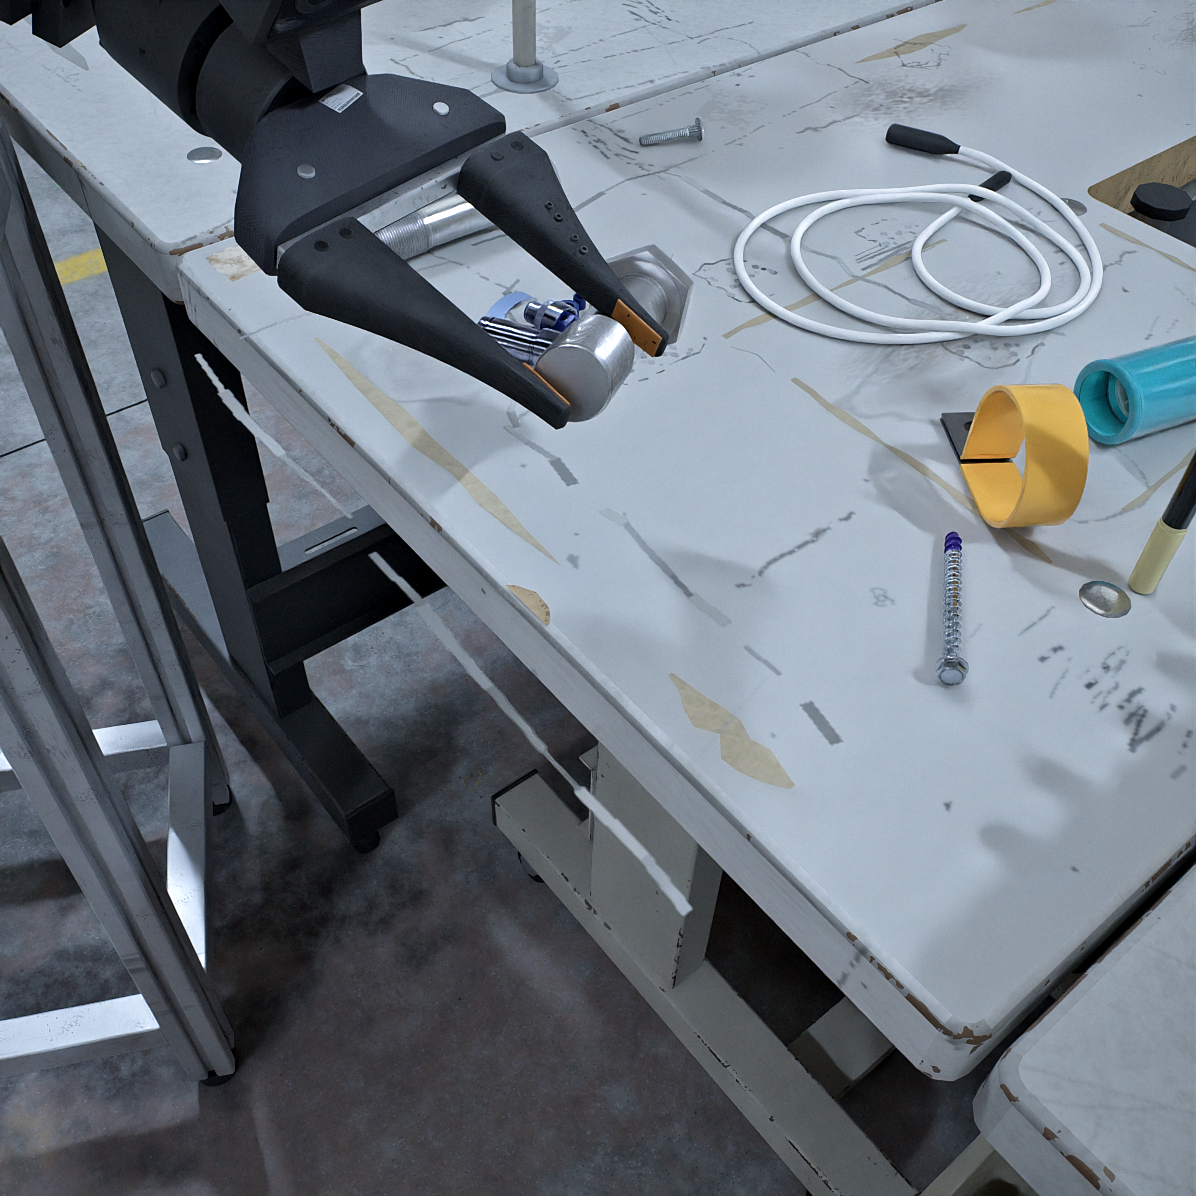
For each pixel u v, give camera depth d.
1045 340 0.633
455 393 0.585
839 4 0.944
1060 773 0.441
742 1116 1.119
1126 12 0.952
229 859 1.287
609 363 0.382
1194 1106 0.359
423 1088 1.127
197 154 0.740
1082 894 0.407
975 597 0.501
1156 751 0.449
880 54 0.880
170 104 0.419
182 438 1.029
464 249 0.676
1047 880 0.410
